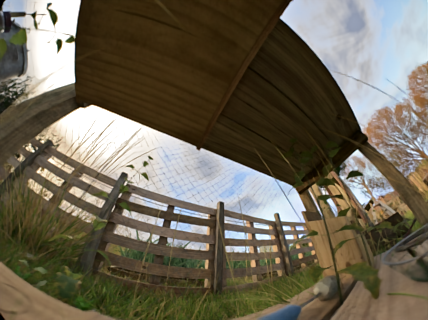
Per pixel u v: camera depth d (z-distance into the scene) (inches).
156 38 7.45
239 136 20.93
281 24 9.48
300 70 13.16
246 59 9.44
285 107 17.13
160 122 13.29
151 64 8.98
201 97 11.57
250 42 8.07
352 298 3.59
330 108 16.50
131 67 8.85
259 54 12.31
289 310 3.83
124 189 14.64
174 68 9.49
